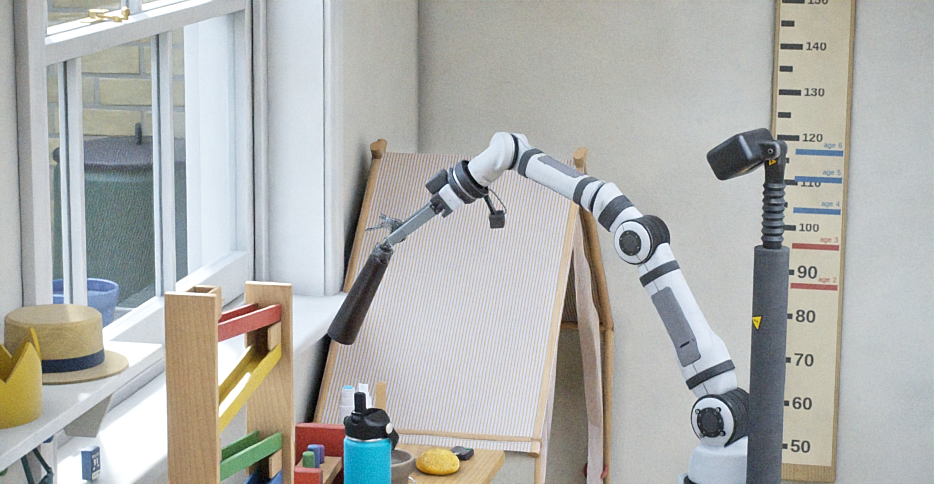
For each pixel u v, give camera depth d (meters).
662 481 5.041
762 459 3.274
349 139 4.400
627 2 4.849
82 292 3.391
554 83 4.916
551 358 4.140
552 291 4.232
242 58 4.139
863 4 4.747
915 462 4.914
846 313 4.882
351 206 4.441
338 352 4.214
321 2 4.156
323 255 4.250
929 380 4.873
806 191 4.836
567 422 5.032
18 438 2.370
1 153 2.733
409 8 4.857
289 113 4.210
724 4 4.807
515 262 4.293
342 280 4.314
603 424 4.987
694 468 3.376
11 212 2.772
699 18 4.824
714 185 4.887
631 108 4.892
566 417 5.030
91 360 2.638
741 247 4.901
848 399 4.918
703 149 4.877
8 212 2.763
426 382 4.148
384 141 4.507
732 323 4.938
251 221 4.218
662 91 4.871
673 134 4.884
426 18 4.946
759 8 4.793
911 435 4.905
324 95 4.195
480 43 4.932
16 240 2.792
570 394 5.016
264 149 4.210
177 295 2.909
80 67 3.334
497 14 4.912
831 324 4.881
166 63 3.727
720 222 4.900
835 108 4.789
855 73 4.779
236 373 3.177
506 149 3.523
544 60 4.911
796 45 4.780
